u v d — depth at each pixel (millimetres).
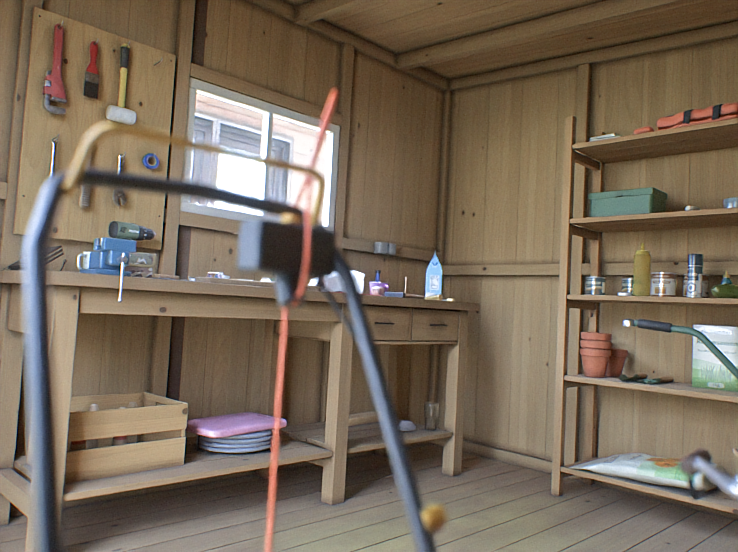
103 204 2460
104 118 2464
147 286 1980
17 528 2140
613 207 2893
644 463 2699
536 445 3425
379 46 3588
